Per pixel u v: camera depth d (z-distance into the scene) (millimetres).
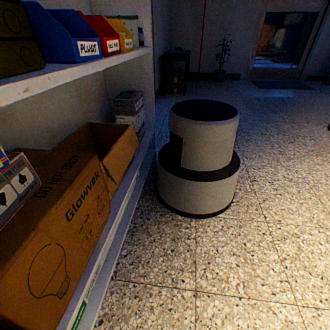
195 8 2805
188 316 512
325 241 703
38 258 263
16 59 217
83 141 671
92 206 412
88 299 457
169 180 731
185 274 602
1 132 413
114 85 885
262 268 619
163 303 537
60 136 605
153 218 785
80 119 708
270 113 1854
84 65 313
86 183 381
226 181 697
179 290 564
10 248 231
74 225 346
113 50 440
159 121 1663
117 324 497
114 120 997
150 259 641
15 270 227
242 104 2089
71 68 280
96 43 363
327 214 809
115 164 531
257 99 2257
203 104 724
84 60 329
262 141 1363
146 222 768
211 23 2889
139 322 501
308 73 3130
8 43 206
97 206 438
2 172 255
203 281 585
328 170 1074
